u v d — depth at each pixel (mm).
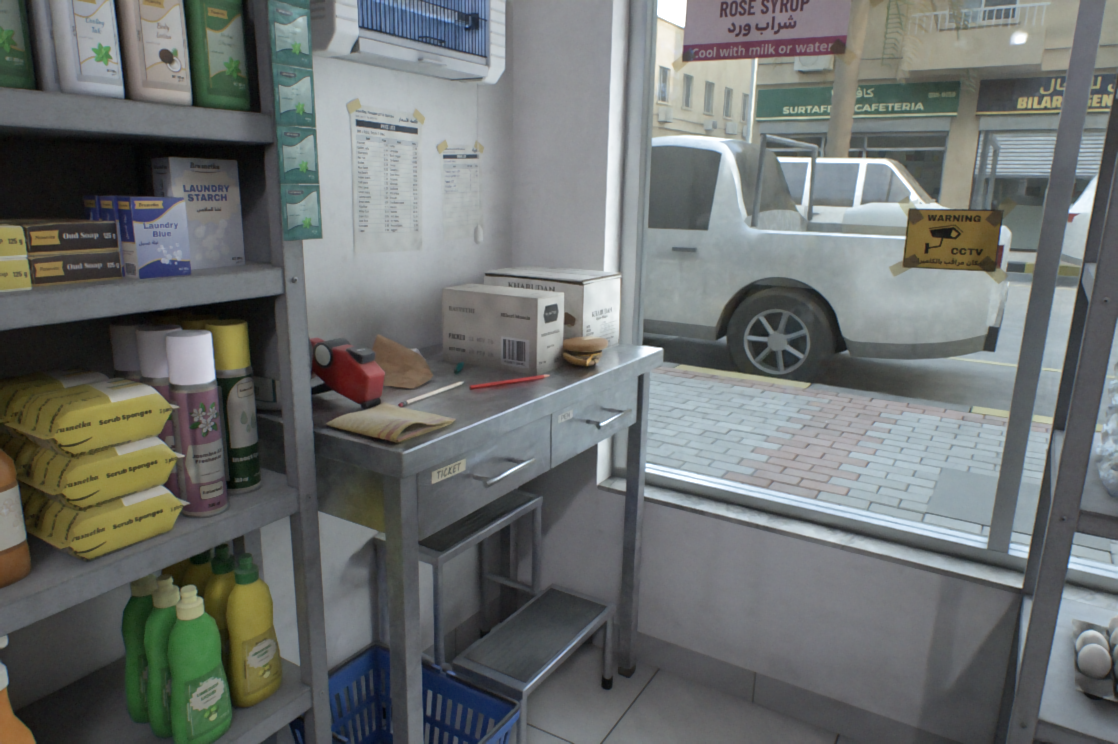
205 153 1097
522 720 1568
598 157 1808
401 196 1620
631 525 1865
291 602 1526
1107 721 1126
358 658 1671
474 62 1589
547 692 1902
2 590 807
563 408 1428
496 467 1322
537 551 1952
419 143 1643
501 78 1849
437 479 1188
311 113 983
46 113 750
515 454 1367
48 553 888
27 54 779
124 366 1006
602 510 2001
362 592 1696
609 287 1727
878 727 1724
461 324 1576
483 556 2048
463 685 1589
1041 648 1104
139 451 891
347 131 1474
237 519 1008
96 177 1099
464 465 1242
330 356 1266
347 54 1327
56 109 757
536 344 1492
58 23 771
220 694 1043
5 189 1006
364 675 1686
